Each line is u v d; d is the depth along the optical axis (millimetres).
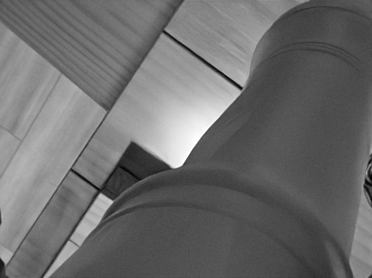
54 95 1553
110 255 62
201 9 572
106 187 629
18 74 1555
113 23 932
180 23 582
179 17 580
